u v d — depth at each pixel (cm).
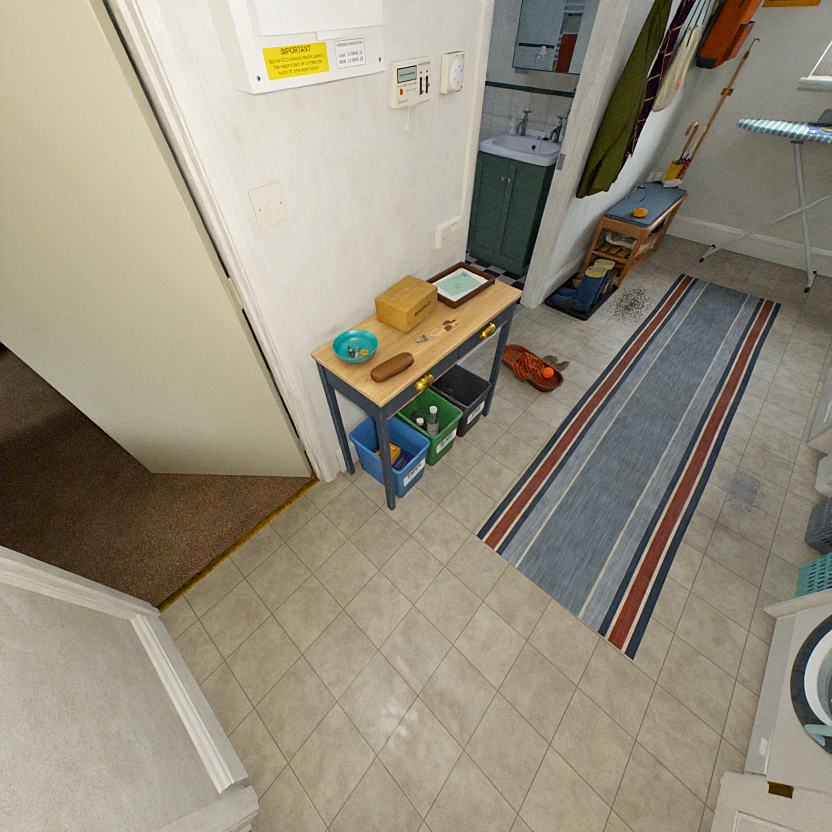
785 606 136.0
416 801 110.9
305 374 129.5
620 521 166.2
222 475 182.9
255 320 106.1
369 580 150.5
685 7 184.2
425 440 161.7
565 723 122.0
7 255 95.1
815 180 276.8
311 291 112.5
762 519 167.4
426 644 136.1
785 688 118.2
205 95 70.6
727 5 230.3
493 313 136.3
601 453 189.9
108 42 64.1
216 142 74.1
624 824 108.3
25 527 166.6
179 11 62.9
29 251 94.0
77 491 177.8
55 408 212.1
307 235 101.6
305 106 84.6
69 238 90.8
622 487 177.2
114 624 116.7
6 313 109.5
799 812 87.6
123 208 84.7
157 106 70.2
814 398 214.6
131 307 105.8
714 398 214.5
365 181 106.8
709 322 261.3
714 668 131.8
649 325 259.7
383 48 83.9
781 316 265.6
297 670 131.3
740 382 222.8
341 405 155.7
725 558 156.2
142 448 165.4
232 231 85.5
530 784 113.2
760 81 268.0
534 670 131.0
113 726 85.1
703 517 167.9
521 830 107.4
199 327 110.4
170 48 63.2
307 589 148.4
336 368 117.2
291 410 138.0
